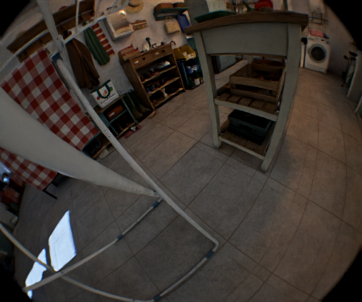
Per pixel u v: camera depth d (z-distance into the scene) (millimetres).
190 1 1318
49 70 154
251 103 516
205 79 600
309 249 302
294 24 147
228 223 605
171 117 1541
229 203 681
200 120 1316
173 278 468
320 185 478
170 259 552
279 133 470
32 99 147
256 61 734
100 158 1429
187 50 1812
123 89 1679
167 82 1796
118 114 1501
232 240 533
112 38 1154
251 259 426
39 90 155
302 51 1415
